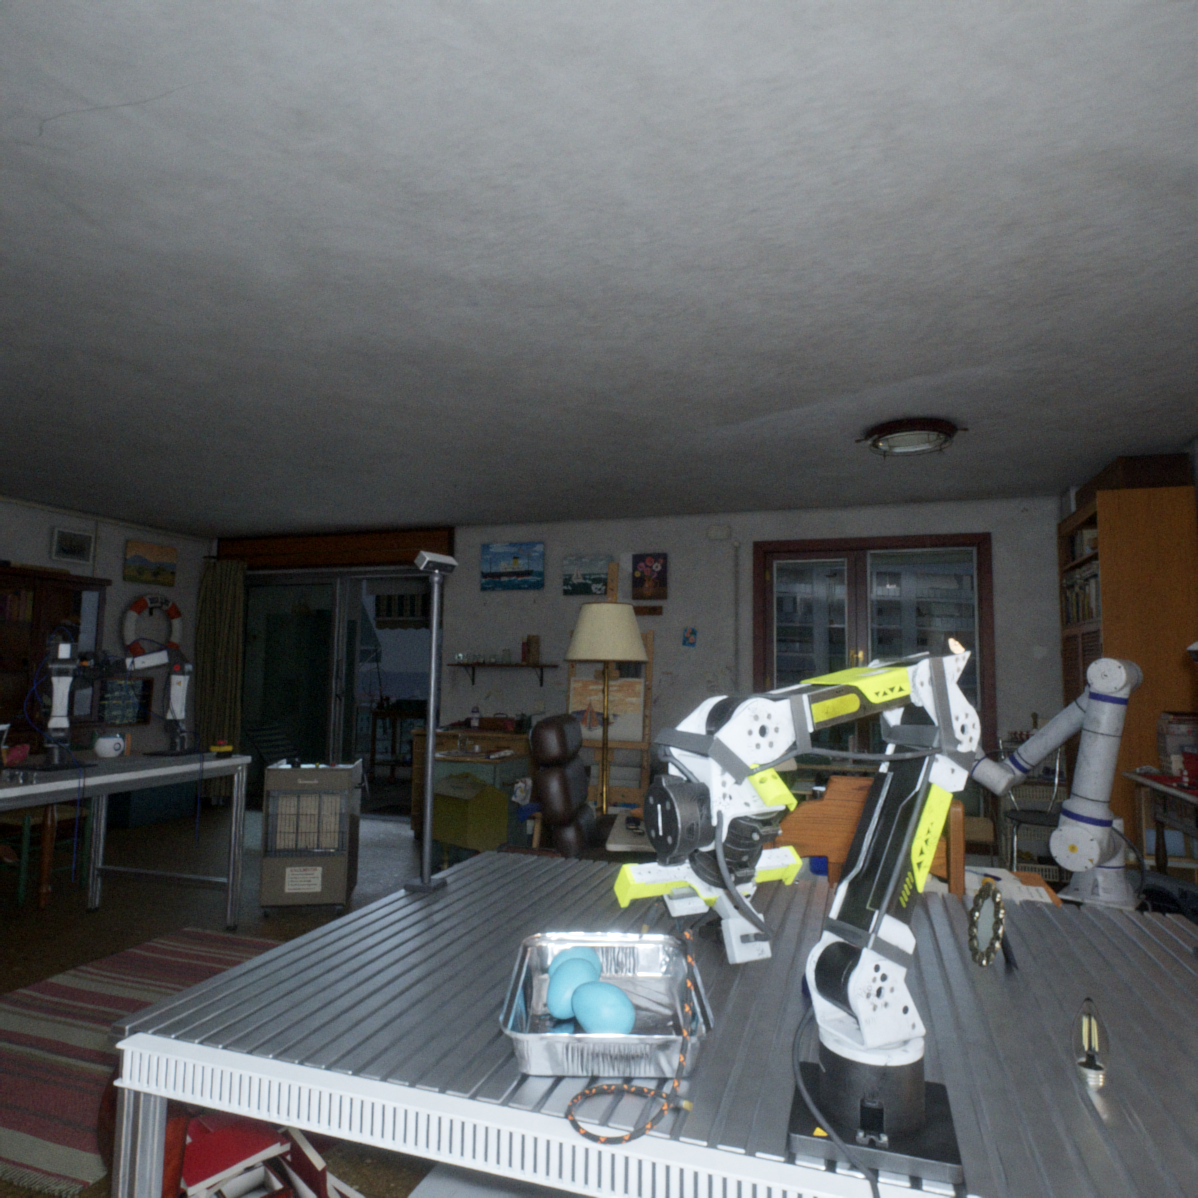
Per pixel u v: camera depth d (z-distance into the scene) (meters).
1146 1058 0.887
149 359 3.149
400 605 9.531
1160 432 3.879
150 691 6.774
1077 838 2.751
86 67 1.619
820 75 1.611
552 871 1.685
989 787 3.034
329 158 1.896
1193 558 3.920
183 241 2.274
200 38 1.540
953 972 1.138
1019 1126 0.769
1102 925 1.368
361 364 3.168
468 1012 0.980
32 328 2.875
